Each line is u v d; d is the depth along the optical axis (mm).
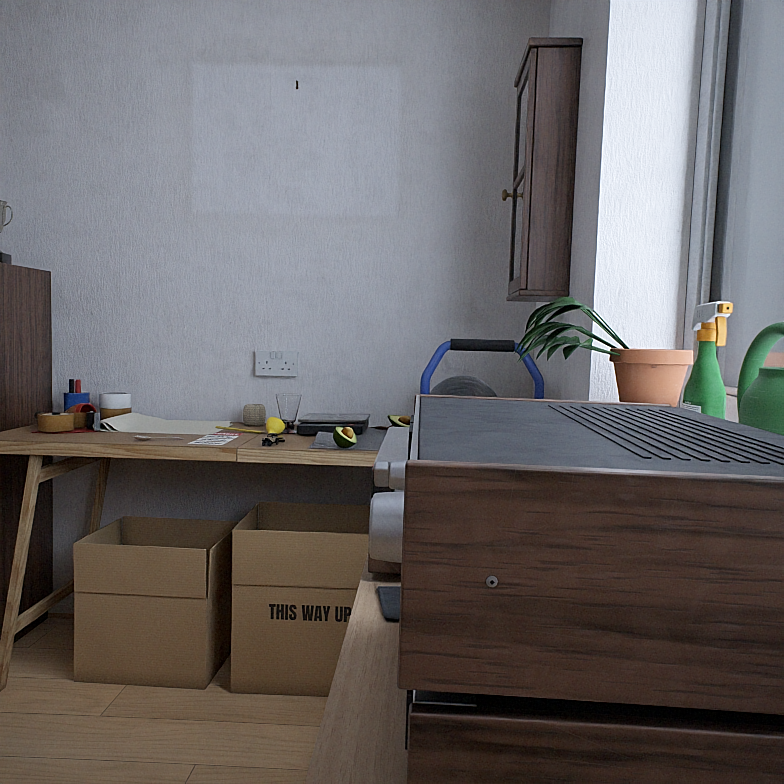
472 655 363
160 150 2487
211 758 1778
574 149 1858
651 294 1596
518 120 2111
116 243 2518
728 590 354
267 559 2053
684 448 458
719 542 353
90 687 2113
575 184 1858
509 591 359
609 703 389
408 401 2505
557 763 366
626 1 1555
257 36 2442
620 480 353
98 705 2014
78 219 2519
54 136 2502
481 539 358
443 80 2420
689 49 1555
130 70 2472
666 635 357
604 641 359
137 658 2120
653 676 359
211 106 2467
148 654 2116
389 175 2452
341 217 2471
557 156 1861
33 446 1995
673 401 1391
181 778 1698
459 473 356
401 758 541
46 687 2109
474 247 2455
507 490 356
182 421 2423
